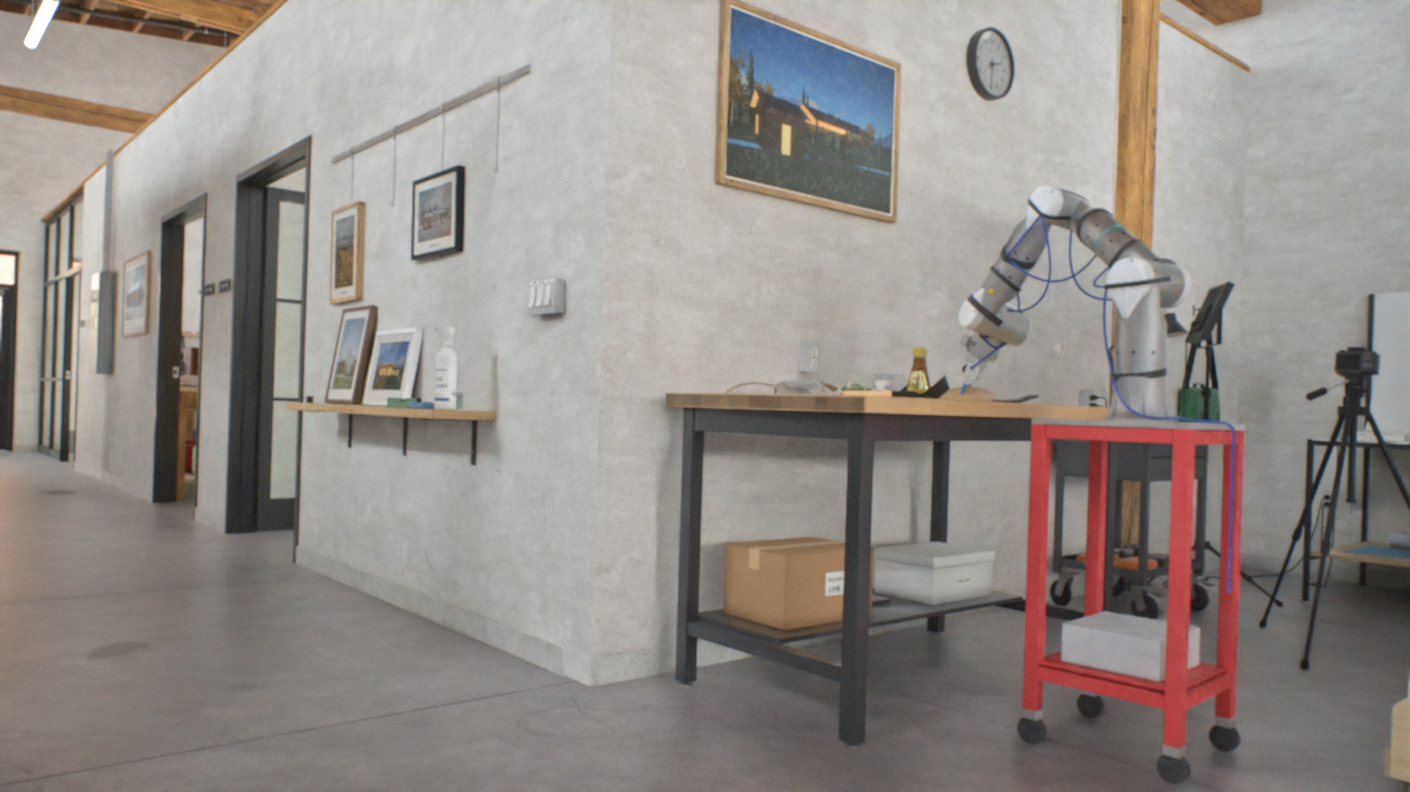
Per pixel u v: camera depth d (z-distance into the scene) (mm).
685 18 3193
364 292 4453
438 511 3827
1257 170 5960
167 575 4588
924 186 4005
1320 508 5657
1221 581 2596
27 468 10310
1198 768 2460
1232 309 5934
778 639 2783
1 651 3185
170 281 7564
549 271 3248
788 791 2226
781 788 2242
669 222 3167
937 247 4069
